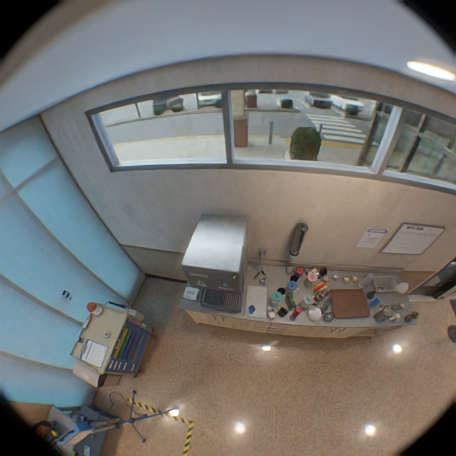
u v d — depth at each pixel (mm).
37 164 1115
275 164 1161
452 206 978
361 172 1057
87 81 556
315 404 1539
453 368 1281
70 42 146
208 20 212
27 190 1062
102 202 1728
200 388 1789
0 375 634
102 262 2022
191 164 1266
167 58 559
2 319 800
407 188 1014
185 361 2030
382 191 1089
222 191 1372
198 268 1126
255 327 1957
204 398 1703
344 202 1232
